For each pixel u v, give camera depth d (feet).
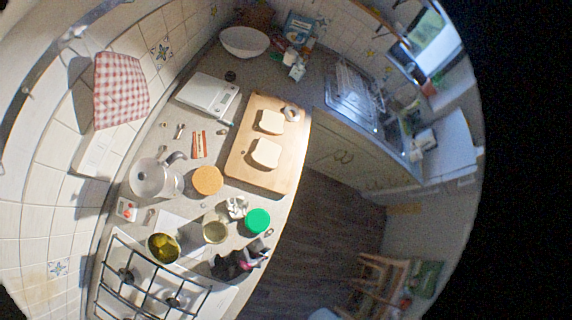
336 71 2.228
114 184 1.398
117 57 0.760
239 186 1.572
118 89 0.862
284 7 2.064
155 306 1.014
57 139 0.624
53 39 0.333
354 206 4.211
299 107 1.865
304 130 1.819
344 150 2.648
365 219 4.009
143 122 1.637
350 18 1.528
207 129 1.772
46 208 0.559
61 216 0.713
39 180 0.502
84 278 0.911
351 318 1.663
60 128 0.629
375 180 2.966
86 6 0.395
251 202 1.520
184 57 1.804
